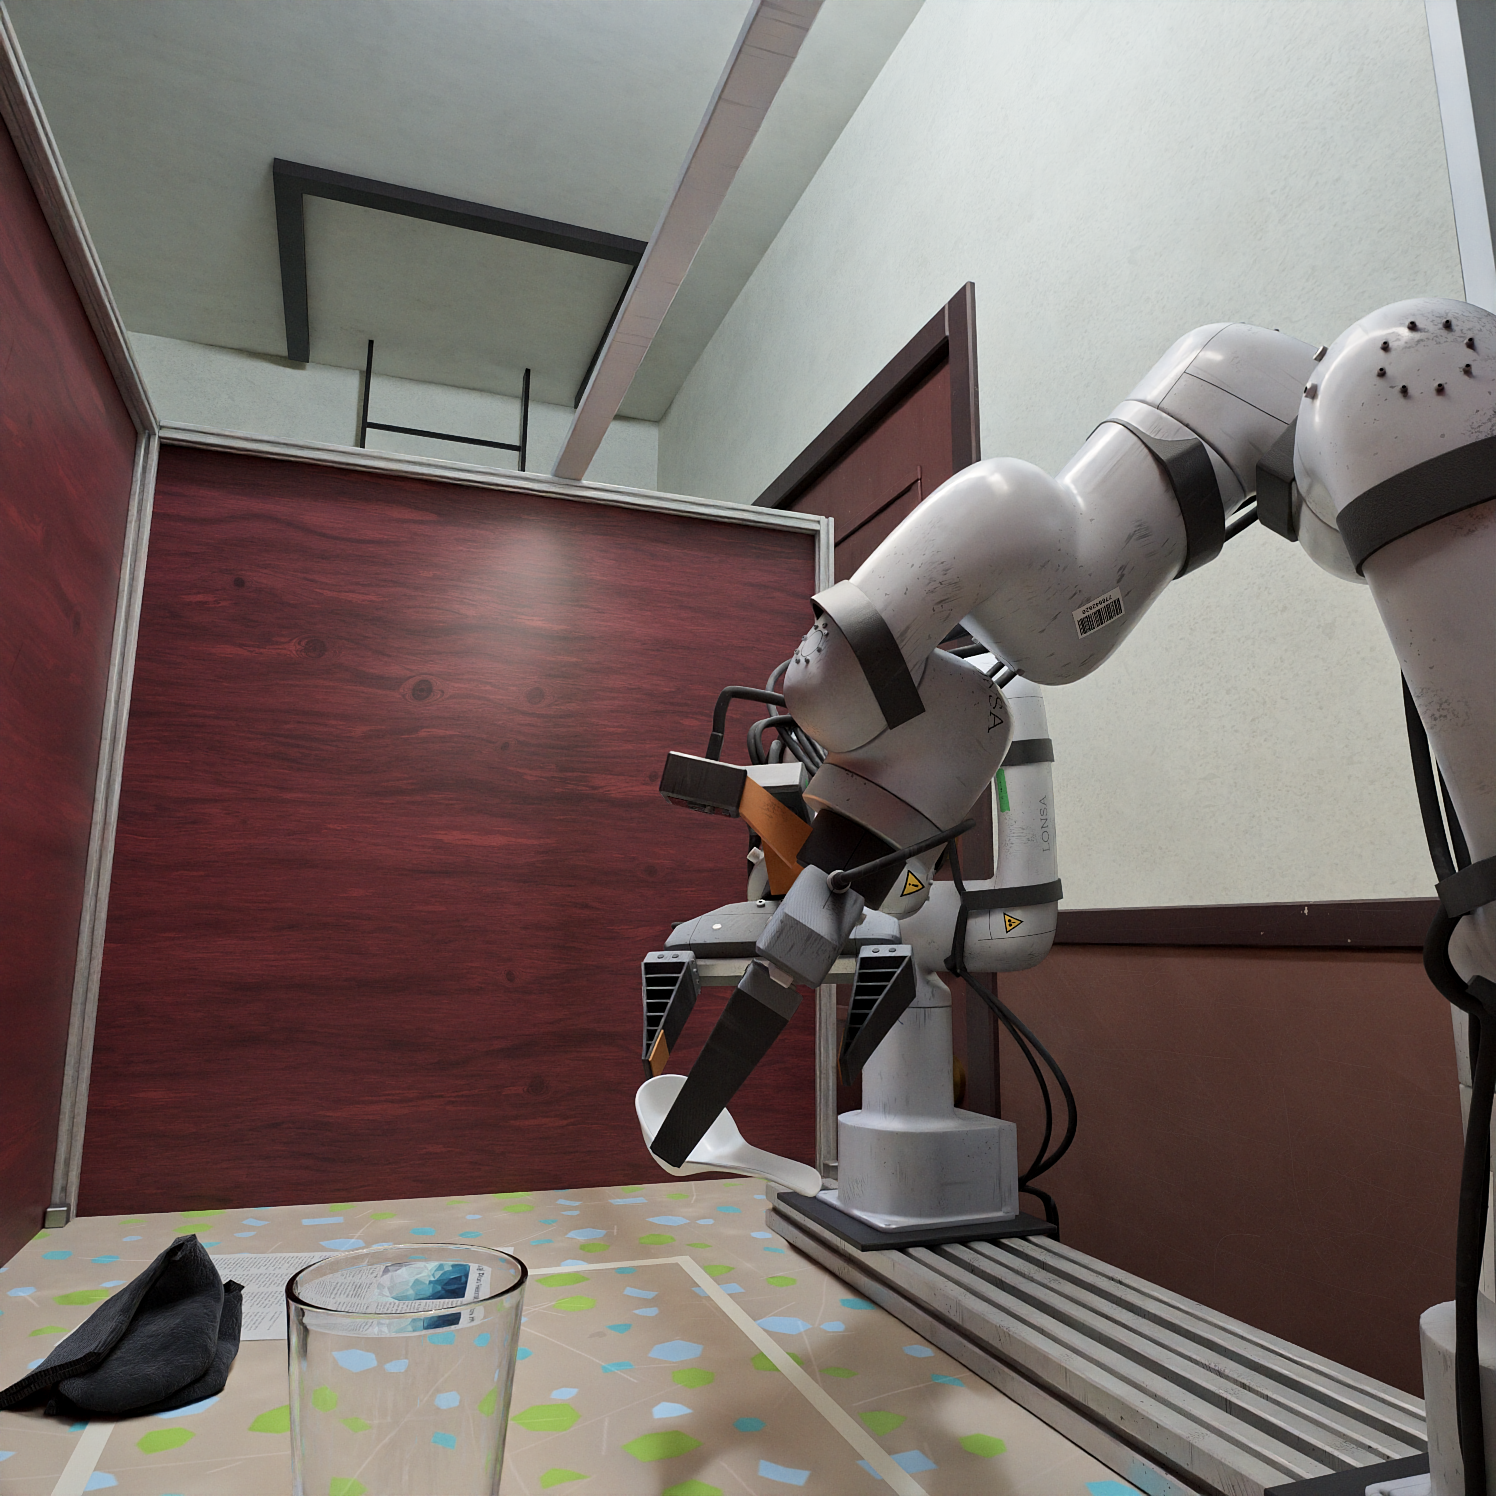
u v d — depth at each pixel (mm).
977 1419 624
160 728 1124
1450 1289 770
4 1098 852
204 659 1149
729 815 575
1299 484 464
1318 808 911
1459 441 366
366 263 2410
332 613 1201
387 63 1846
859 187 1907
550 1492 536
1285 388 492
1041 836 898
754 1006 493
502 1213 1078
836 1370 694
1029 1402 633
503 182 2145
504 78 1879
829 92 1904
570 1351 721
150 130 2003
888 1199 880
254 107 1947
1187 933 1034
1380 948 844
